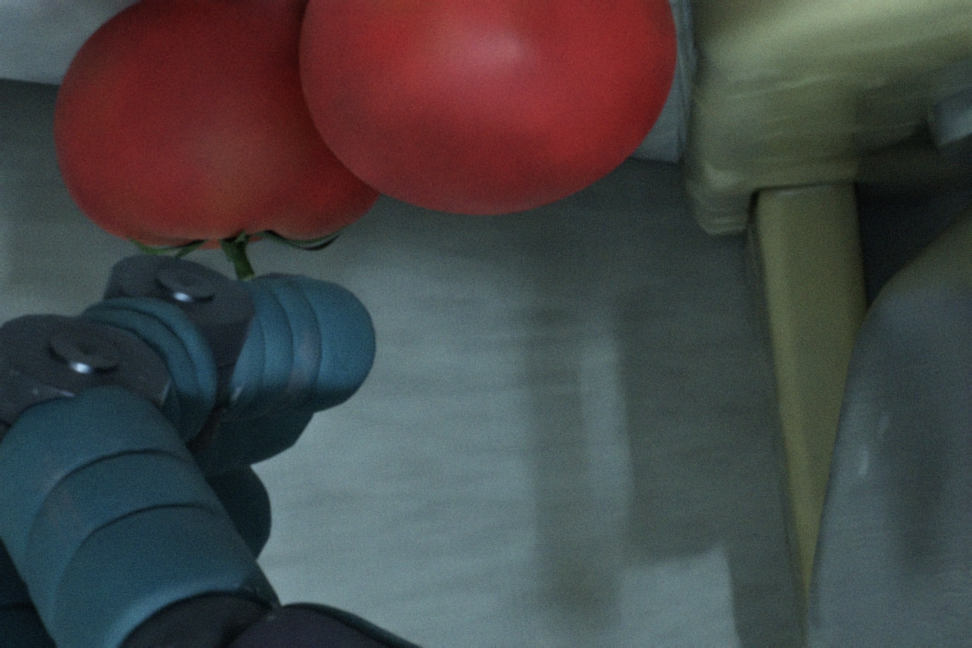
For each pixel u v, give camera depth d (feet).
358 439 2.151
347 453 2.133
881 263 2.291
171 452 0.679
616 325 2.599
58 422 0.682
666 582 2.602
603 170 1.434
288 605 0.615
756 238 2.170
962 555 1.539
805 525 2.238
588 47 1.371
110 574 0.633
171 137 1.512
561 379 2.479
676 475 2.662
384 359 2.207
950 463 1.566
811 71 1.547
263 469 2.025
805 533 2.240
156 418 0.692
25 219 1.823
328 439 2.112
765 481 2.854
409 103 1.370
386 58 1.369
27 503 0.671
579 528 2.461
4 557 0.734
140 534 0.641
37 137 1.850
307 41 1.421
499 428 2.359
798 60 1.509
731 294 2.857
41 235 1.835
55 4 1.606
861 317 2.162
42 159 1.850
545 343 2.463
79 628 0.635
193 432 0.756
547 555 2.398
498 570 2.316
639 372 2.627
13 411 0.696
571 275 2.532
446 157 1.385
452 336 2.313
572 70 1.369
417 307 2.268
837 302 2.149
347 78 1.389
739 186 2.074
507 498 2.351
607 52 1.377
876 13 1.440
